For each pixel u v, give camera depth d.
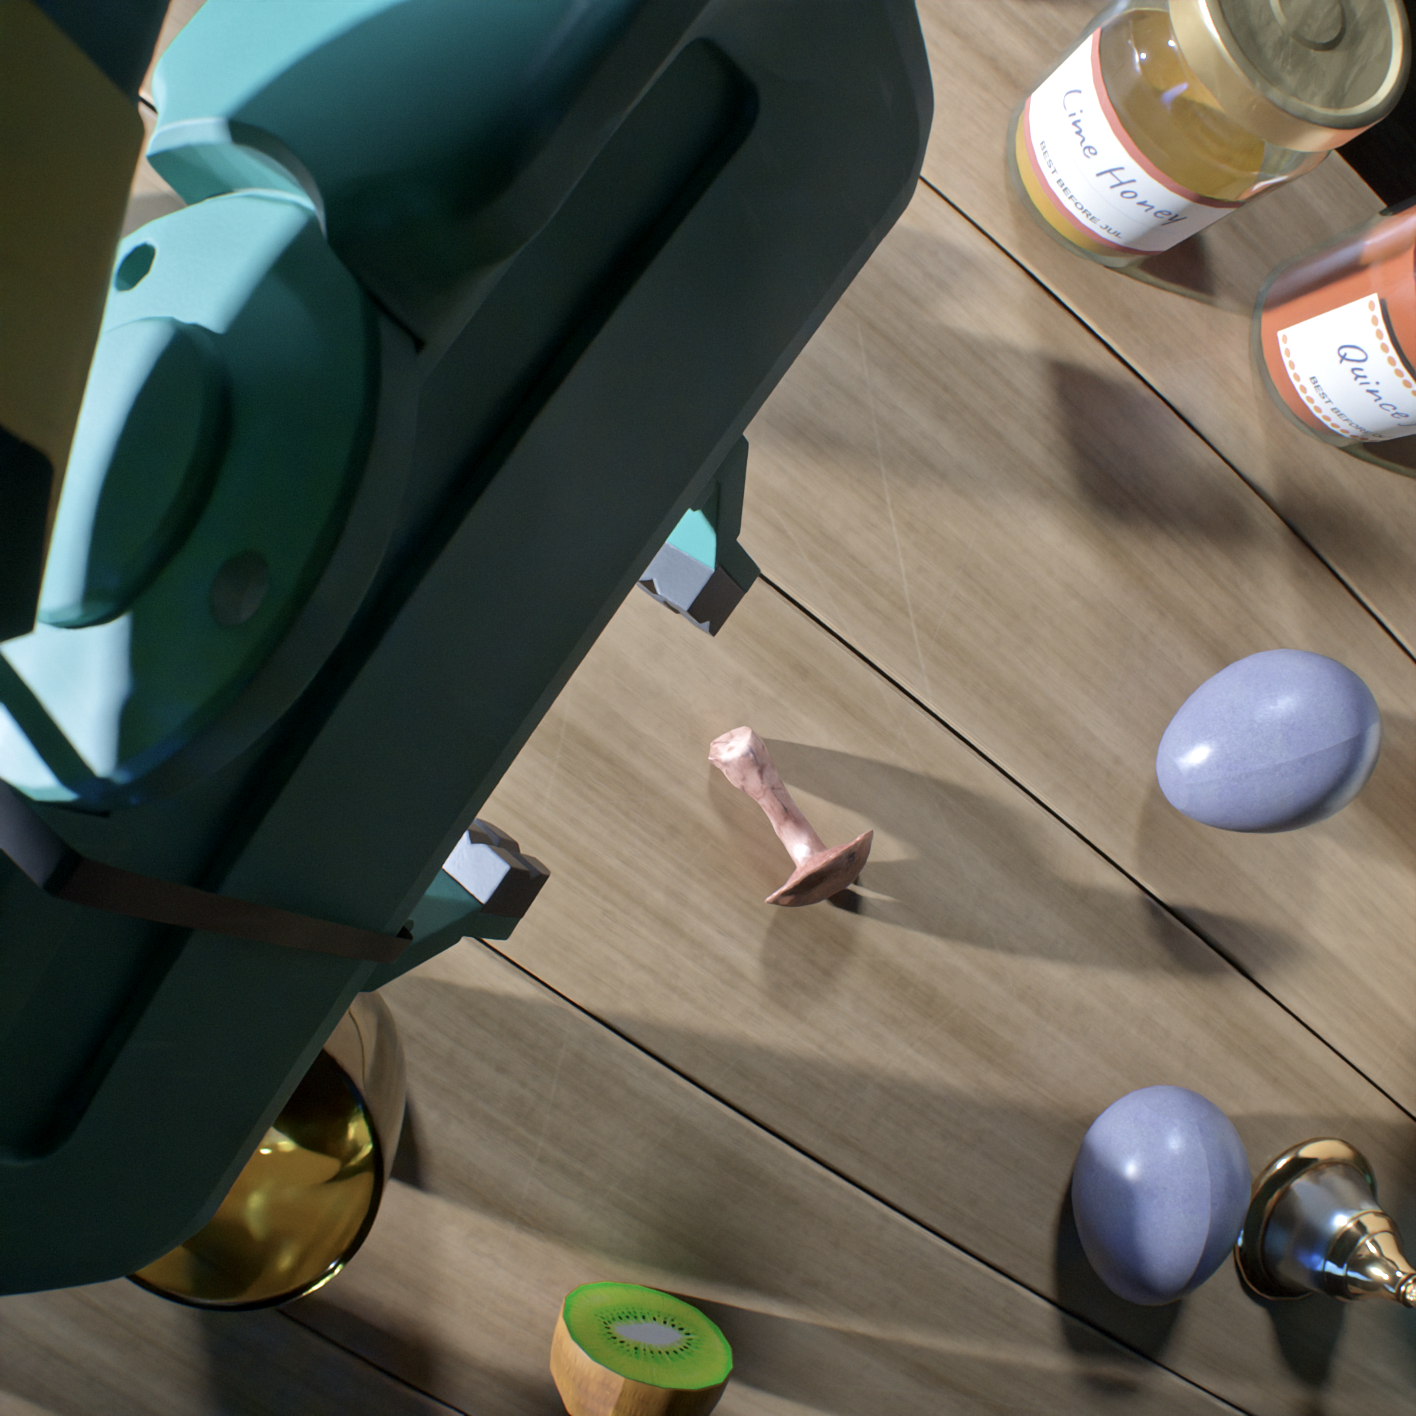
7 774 0.090
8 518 0.057
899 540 0.341
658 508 0.139
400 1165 0.318
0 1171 0.104
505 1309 0.326
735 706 0.333
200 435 0.088
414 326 0.093
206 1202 0.139
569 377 0.113
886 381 0.338
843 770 0.340
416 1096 0.318
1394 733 0.385
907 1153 0.351
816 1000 0.342
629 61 0.082
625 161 0.105
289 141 0.085
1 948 0.091
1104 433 0.354
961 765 0.348
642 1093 0.332
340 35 0.087
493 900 0.178
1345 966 0.385
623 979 0.329
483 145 0.078
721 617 0.189
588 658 0.323
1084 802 0.358
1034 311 0.347
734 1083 0.338
